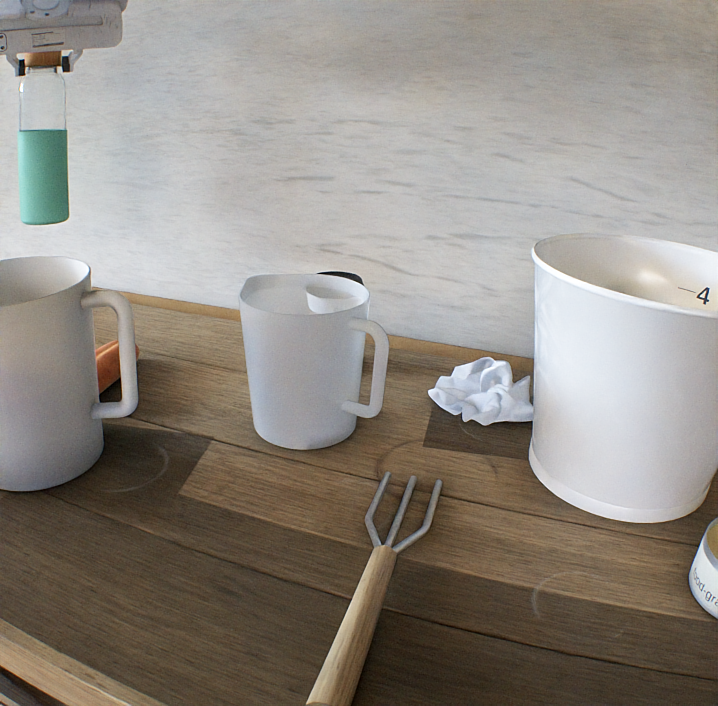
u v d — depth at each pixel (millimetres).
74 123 902
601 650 366
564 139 673
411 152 743
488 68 673
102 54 840
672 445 446
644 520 484
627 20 597
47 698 427
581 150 671
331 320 526
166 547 451
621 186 669
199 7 763
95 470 537
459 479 545
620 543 463
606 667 352
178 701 327
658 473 461
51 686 354
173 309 959
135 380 516
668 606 397
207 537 465
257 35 752
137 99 847
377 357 527
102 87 861
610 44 614
